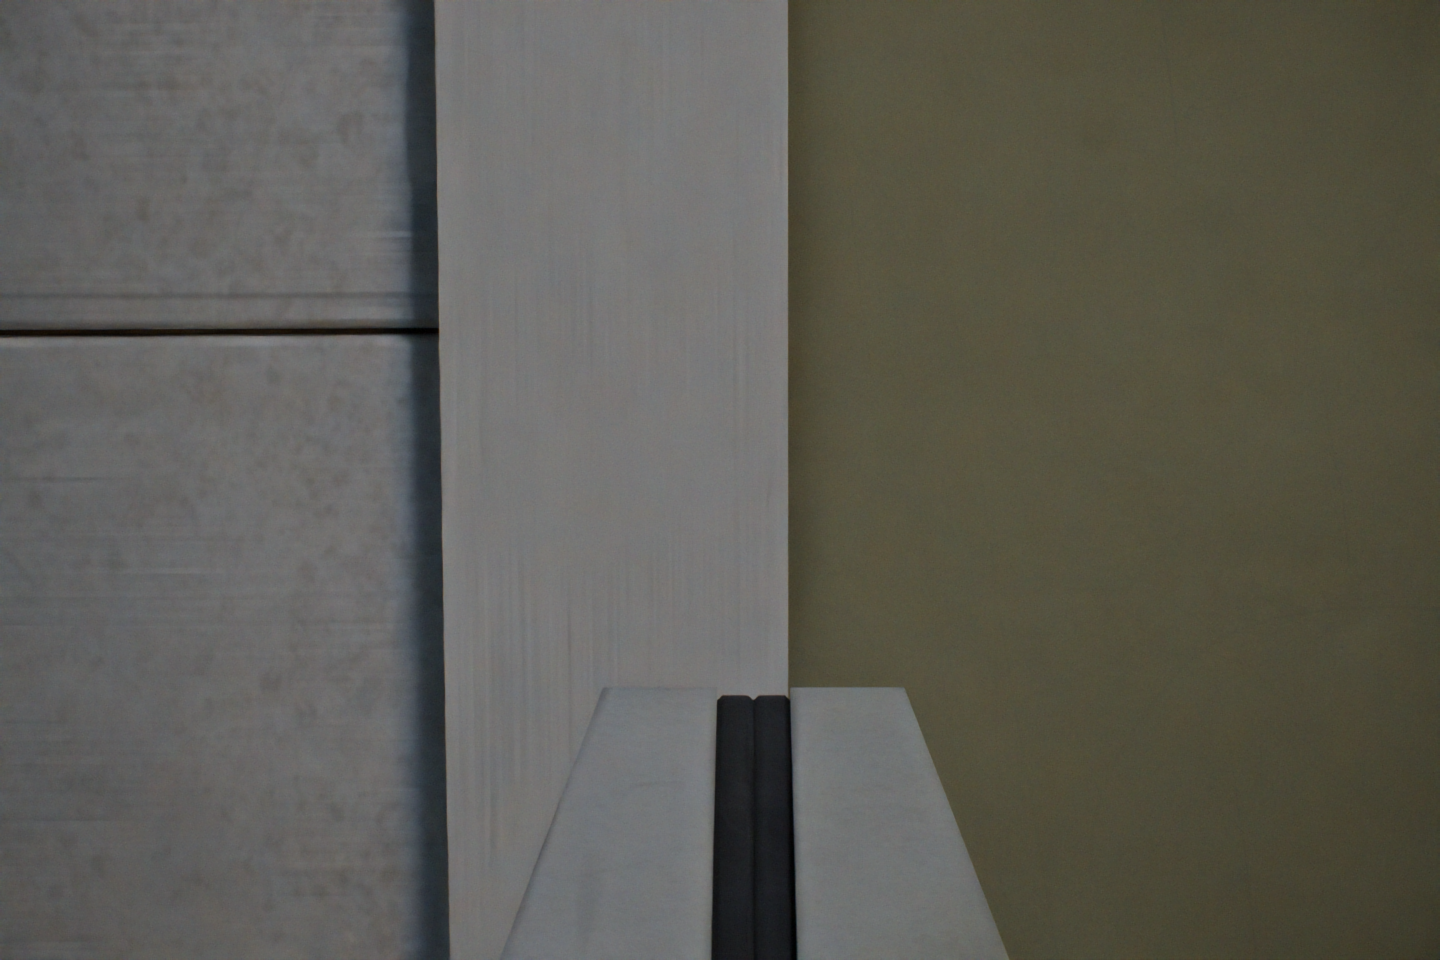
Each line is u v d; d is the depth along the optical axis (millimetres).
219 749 449
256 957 453
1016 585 400
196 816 451
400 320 440
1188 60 370
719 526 429
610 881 163
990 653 405
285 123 436
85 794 451
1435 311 346
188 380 442
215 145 437
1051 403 392
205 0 434
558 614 431
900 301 411
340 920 452
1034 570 397
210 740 449
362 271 439
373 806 450
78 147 437
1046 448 394
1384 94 349
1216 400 372
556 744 433
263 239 439
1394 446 352
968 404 404
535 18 420
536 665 432
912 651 416
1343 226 355
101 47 435
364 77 435
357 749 449
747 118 421
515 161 422
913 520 413
